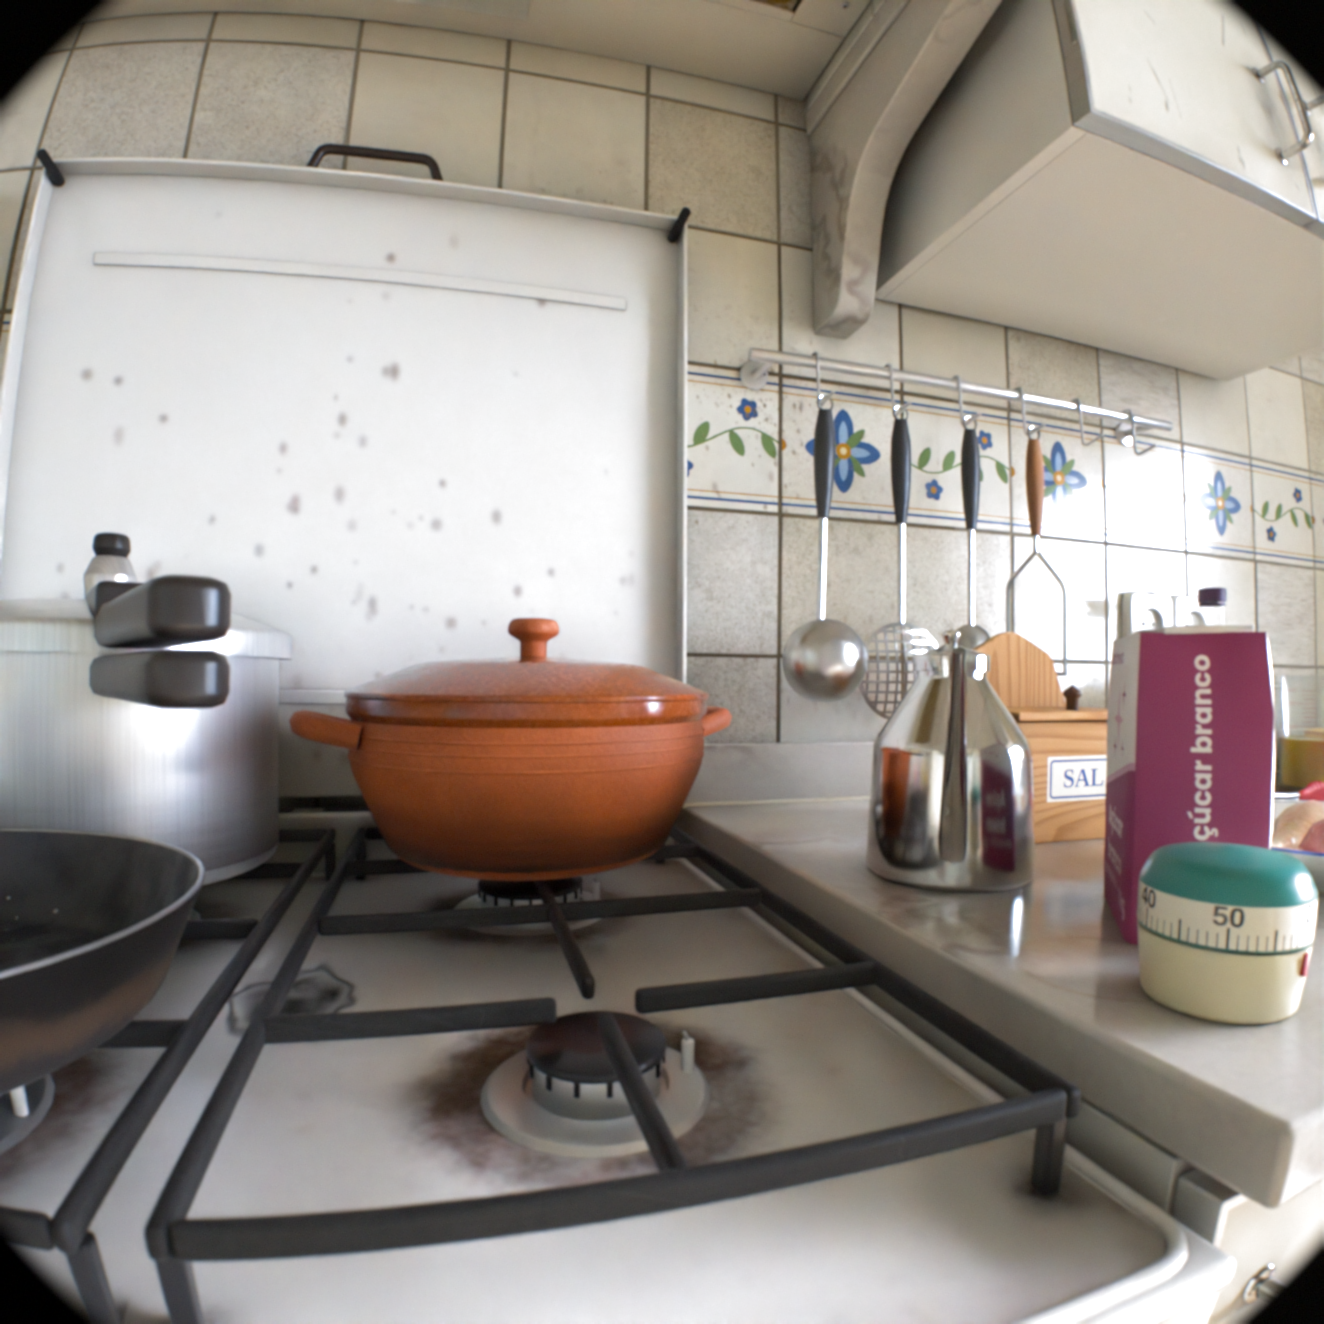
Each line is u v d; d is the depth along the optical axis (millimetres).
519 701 415
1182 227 634
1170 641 344
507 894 504
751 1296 189
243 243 623
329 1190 227
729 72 763
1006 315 841
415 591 659
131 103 614
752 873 569
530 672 449
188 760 411
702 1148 259
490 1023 285
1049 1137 224
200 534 611
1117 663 403
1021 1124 213
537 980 412
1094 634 911
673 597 725
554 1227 174
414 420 662
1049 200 617
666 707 461
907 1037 341
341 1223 161
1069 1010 276
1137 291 761
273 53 651
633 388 719
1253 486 1003
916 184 722
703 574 769
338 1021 270
